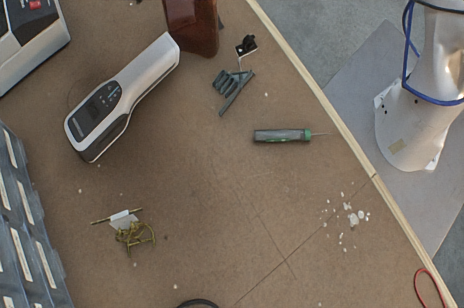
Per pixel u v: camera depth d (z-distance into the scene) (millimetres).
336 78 780
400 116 642
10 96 627
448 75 502
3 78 594
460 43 439
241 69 624
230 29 651
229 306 506
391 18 1759
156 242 537
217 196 556
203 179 565
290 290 510
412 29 1738
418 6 1787
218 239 536
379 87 772
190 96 610
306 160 570
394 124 667
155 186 564
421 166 697
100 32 661
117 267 526
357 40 1716
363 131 740
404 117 629
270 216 544
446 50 475
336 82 777
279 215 544
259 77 618
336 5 1786
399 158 693
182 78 621
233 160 573
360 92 769
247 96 607
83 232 543
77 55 647
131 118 601
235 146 580
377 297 501
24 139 597
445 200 688
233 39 644
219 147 580
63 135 596
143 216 549
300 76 617
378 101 750
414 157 674
